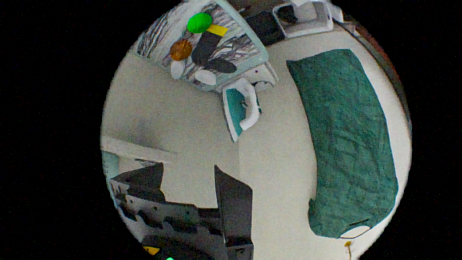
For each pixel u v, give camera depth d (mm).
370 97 319
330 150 396
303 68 556
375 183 263
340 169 365
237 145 728
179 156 379
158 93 312
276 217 527
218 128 604
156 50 197
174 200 310
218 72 392
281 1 430
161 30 135
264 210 569
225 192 68
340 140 382
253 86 480
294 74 532
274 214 537
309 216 386
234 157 680
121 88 156
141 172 65
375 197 246
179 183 351
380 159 283
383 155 274
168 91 355
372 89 313
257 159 657
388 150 250
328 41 547
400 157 235
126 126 194
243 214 72
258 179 629
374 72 357
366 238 223
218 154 572
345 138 371
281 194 548
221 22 190
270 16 562
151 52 192
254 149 680
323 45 567
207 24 159
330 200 354
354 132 358
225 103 477
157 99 310
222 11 153
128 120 201
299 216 473
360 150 332
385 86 315
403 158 218
